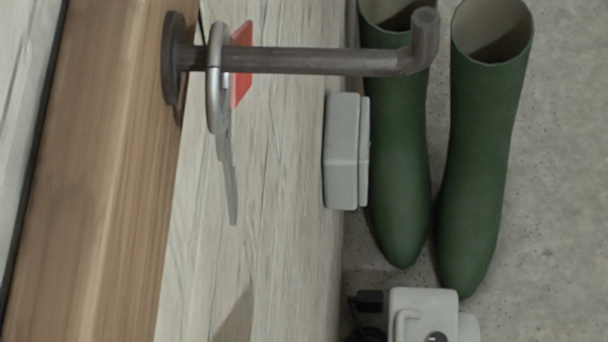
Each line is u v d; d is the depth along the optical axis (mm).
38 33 306
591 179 2185
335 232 1822
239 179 703
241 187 714
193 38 395
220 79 371
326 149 1424
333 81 1664
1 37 275
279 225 942
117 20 315
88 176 292
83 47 311
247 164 748
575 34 2347
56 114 301
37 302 276
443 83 2299
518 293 2078
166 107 353
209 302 599
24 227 286
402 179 2087
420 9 336
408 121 2070
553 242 2124
